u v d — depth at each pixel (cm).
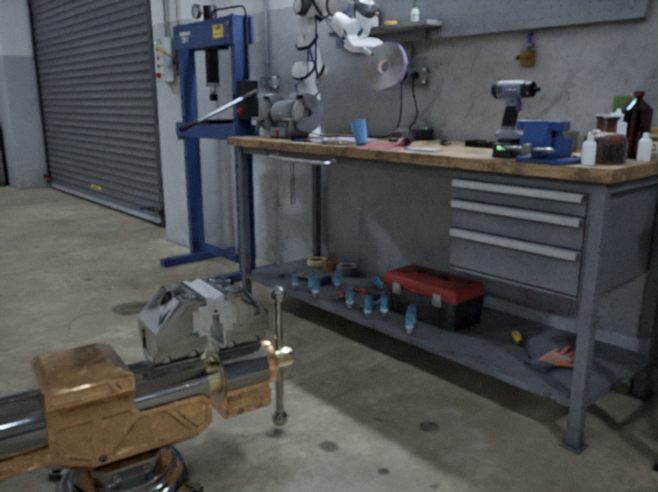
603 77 218.2
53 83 689.6
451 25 259.9
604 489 167.7
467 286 241.3
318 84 339.5
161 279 366.5
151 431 161.5
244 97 324.8
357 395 221.5
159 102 443.6
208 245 398.5
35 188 752.7
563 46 227.7
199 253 409.2
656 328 214.1
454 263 212.0
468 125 266.4
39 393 149.4
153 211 520.6
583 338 178.3
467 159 195.3
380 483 170.5
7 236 484.6
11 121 722.1
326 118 338.9
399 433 196.1
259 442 191.1
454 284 243.1
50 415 144.1
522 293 258.8
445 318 240.6
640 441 191.2
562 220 175.5
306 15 296.6
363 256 333.5
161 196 509.6
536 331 240.8
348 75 319.7
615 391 224.1
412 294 252.1
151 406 161.0
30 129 737.6
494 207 192.8
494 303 270.9
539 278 187.1
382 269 323.4
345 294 280.1
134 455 161.1
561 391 191.1
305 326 289.5
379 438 193.3
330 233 352.4
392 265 317.1
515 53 243.4
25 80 724.1
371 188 320.0
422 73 276.0
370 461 180.9
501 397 219.8
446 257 288.0
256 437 194.0
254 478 172.9
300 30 304.0
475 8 249.5
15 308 315.7
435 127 280.6
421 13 271.2
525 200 186.5
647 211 199.6
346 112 325.5
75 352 158.2
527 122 173.3
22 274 377.8
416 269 264.9
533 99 240.6
